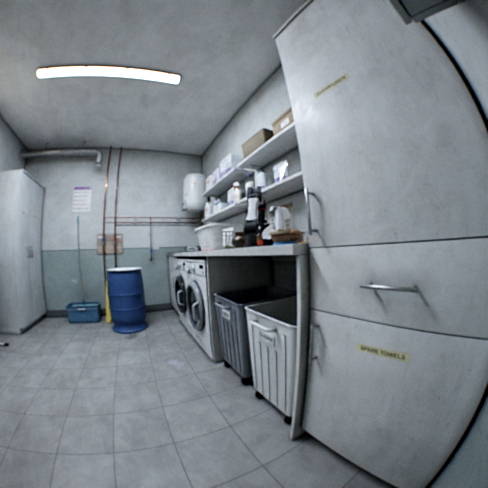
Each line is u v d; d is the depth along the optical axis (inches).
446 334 11.05
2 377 24.85
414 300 14.29
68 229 93.37
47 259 85.82
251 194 49.95
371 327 18.28
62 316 87.68
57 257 89.23
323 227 24.61
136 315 81.95
